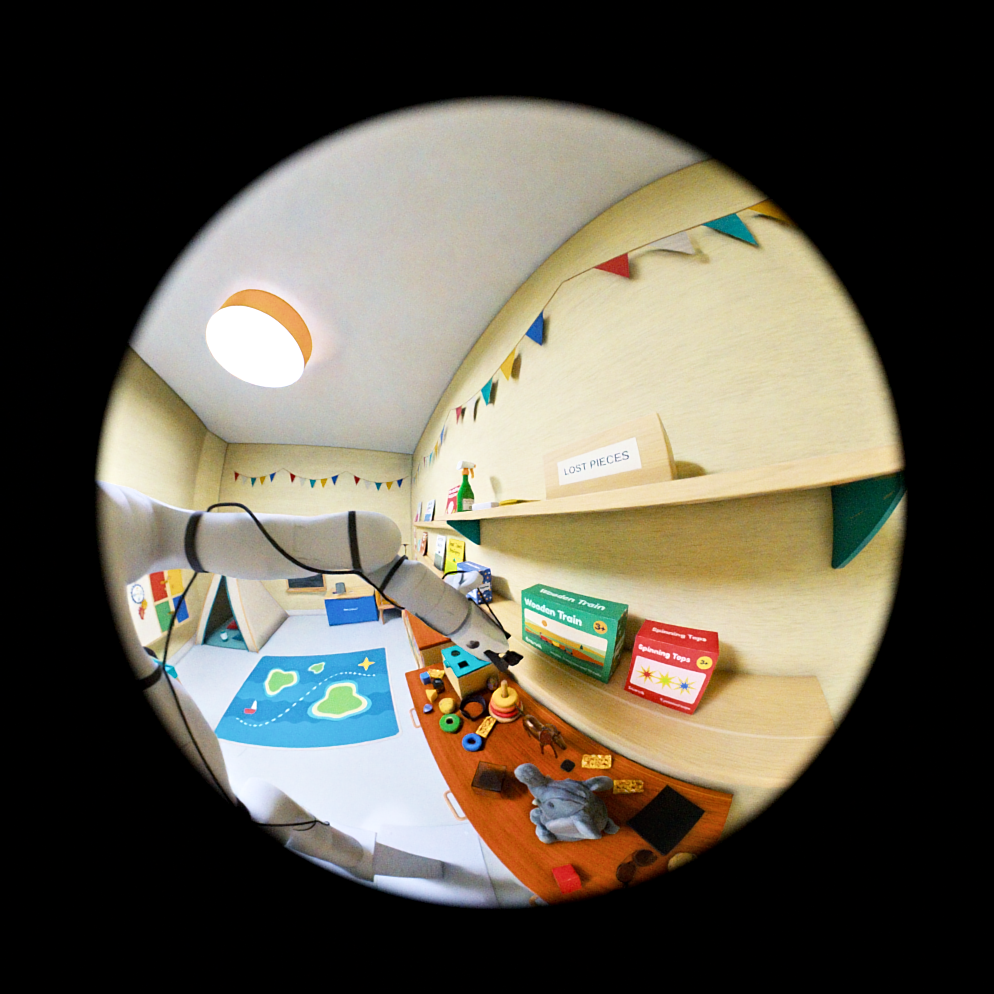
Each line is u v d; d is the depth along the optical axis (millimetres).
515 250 416
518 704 436
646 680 164
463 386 1153
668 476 151
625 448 193
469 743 292
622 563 341
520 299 628
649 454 168
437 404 1767
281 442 1664
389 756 389
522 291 613
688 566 228
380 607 2030
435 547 1576
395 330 818
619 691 188
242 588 824
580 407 433
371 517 180
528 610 391
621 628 243
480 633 229
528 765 137
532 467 588
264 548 83
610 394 359
